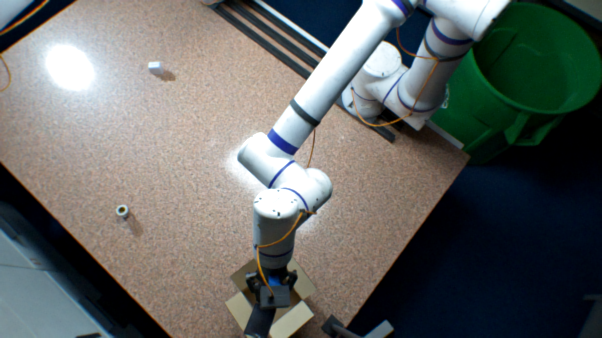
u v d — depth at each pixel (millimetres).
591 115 2500
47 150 1501
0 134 1518
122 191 1452
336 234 1422
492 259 2137
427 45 921
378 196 1482
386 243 1417
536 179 2322
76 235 1386
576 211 2257
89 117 1559
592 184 2324
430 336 1982
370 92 1396
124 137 1533
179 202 1445
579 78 1802
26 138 1516
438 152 1559
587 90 1708
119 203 1435
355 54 819
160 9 1772
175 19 1754
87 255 2066
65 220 1405
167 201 1444
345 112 1611
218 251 1384
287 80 1657
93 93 1600
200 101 1604
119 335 1655
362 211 1458
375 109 1522
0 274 1336
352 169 1518
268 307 823
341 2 2769
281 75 1666
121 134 1537
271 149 889
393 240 1422
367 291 1353
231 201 1453
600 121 2486
